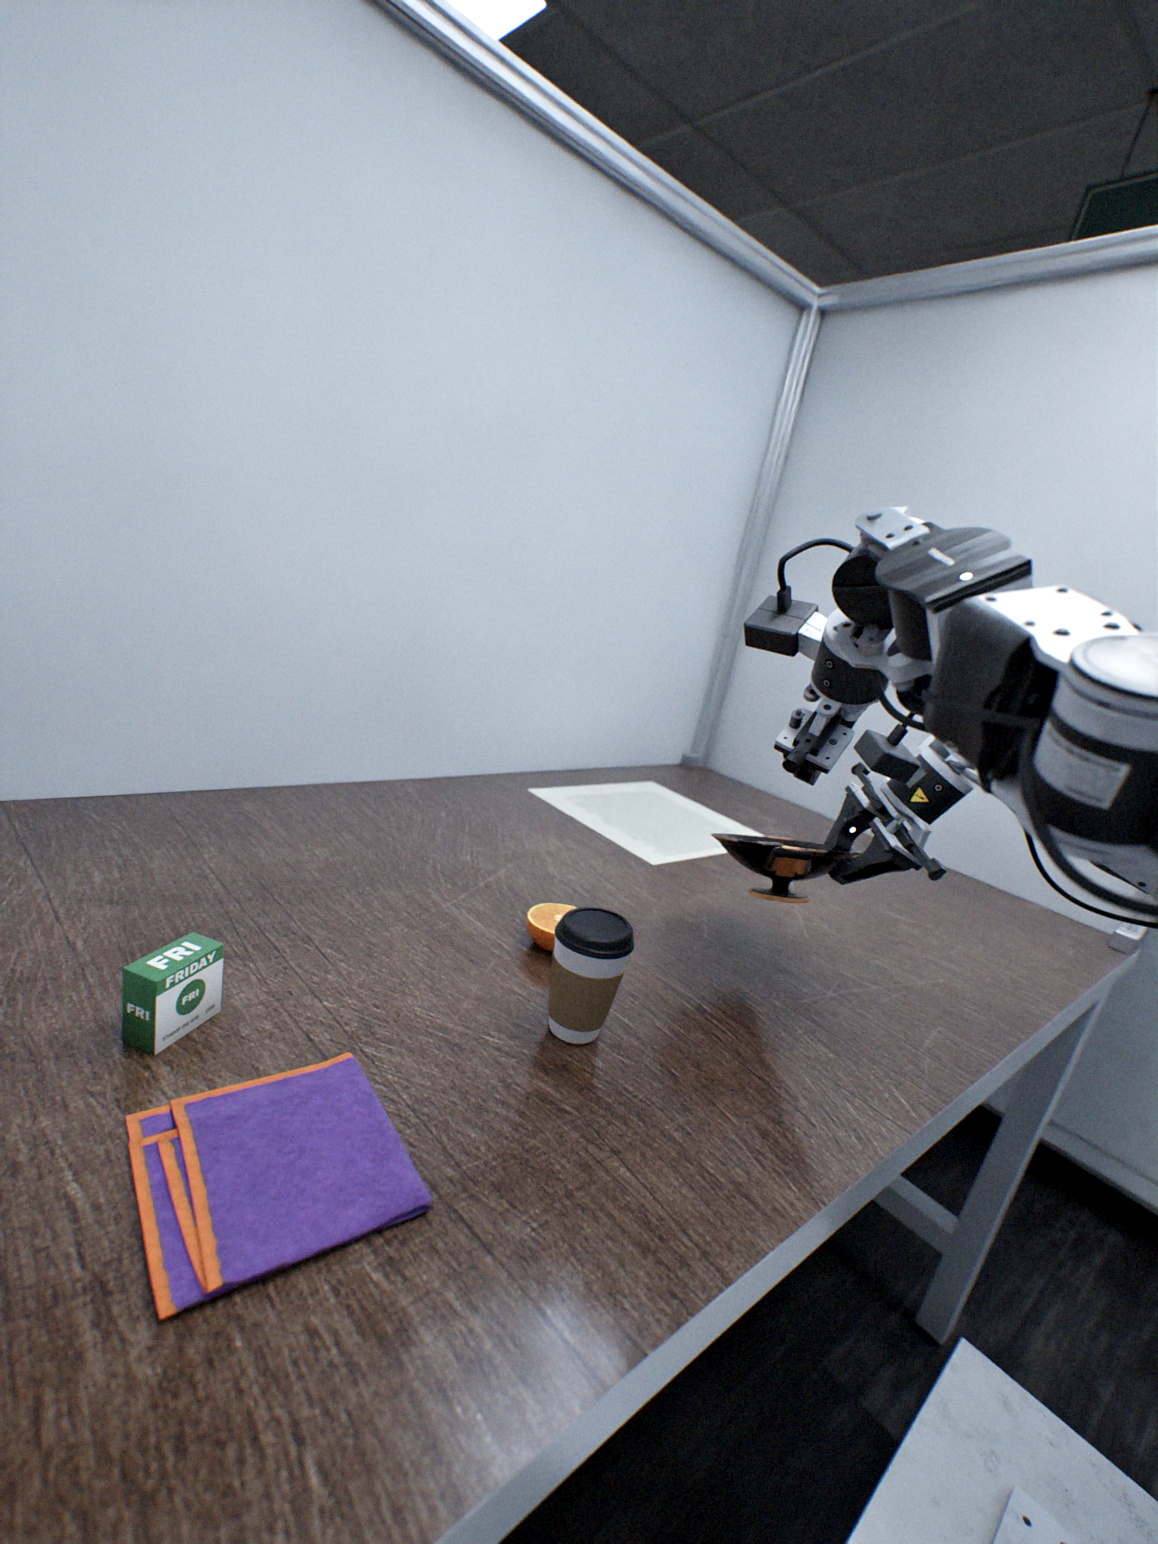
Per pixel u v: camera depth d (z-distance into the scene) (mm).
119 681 880
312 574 982
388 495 1011
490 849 981
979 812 1230
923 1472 669
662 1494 1013
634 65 2373
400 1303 383
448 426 1031
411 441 1005
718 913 920
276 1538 293
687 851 1112
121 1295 364
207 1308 365
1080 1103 1636
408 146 883
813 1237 505
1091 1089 1619
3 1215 392
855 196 2847
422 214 917
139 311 777
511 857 968
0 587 781
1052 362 1121
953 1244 1247
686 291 1209
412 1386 348
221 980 564
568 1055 602
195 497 865
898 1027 738
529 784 1286
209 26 743
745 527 1502
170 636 899
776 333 1370
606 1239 443
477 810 1114
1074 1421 1224
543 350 1083
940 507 1249
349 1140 466
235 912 714
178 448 838
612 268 1109
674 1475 1035
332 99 823
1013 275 1130
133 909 686
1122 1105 1581
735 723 1588
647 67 2370
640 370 1205
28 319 727
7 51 669
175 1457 310
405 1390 346
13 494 762
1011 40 2038
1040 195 2658
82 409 774
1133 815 296
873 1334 1290
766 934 888
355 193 864
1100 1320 1414
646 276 1151
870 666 462
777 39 2163
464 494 1082
